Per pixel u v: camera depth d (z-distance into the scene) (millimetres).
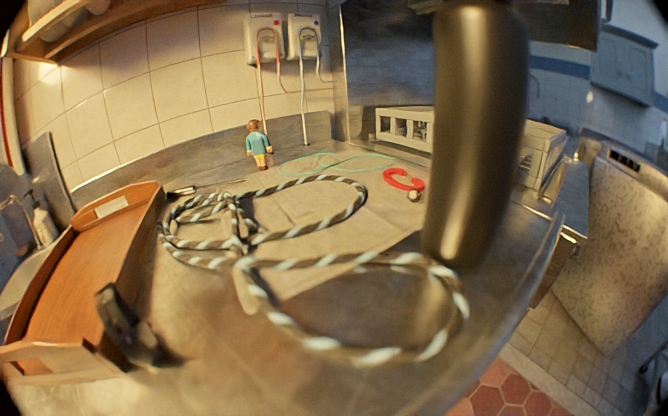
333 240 243
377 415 92
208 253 235
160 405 81
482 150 128
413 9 578
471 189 145
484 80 106
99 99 303
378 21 546
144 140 432
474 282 171
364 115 676
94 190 366
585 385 380
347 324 153
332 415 94
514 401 522
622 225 441
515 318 111
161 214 338
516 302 121
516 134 117
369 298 173
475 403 584
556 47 1160
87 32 160
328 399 104
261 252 232
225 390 104
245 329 150
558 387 467
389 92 687
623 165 421
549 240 169
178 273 204
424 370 114
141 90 373
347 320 156
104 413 52
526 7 405
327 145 645
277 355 131
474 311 146
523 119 113
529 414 436
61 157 272
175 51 380
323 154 553
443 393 83
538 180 305
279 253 229
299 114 634
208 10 369
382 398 102
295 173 444
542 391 497
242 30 448
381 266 204
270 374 118
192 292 181
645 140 593
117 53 280
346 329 149
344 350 125
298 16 455
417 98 763
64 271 172
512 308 118
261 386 110
